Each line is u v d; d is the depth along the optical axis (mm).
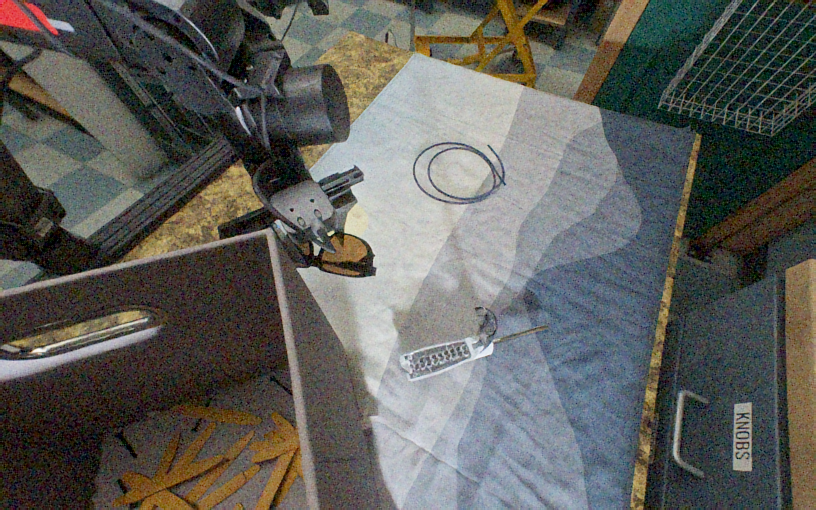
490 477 453
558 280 603
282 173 331
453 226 659
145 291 262
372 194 698
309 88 271
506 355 533
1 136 1863
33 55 320
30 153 1811
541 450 470
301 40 2420
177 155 1723
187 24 225
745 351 534
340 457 259
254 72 274
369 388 505
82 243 563
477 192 705
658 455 605
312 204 302
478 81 892
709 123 1226
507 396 503
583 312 573
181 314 304
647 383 519
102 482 446
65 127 1913
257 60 282
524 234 652
